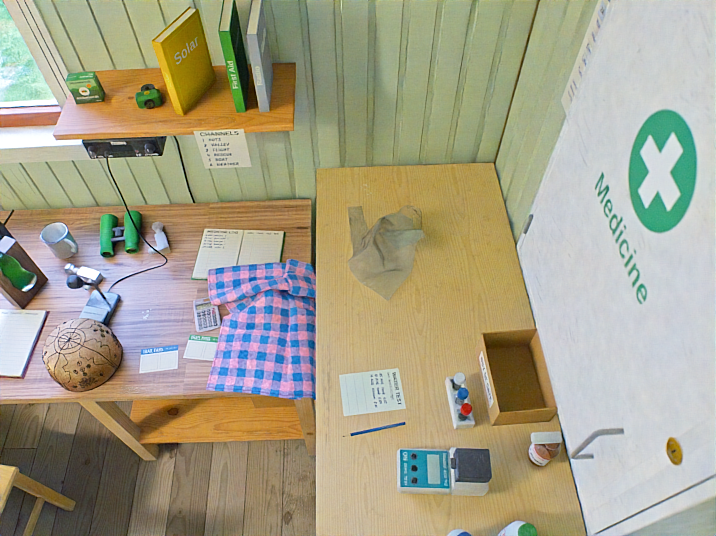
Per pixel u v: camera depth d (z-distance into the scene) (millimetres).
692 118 480
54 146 1647
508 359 1371
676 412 520
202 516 1993
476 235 1600
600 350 678
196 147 1702
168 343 1571
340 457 1244
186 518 1989
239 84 1279
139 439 1937
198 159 1743
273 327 1578
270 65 1380
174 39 1219
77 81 1326
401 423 1280
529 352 1381
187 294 1665
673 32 501
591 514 716
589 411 715
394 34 1409
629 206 596
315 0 1327
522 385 1331
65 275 1712
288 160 1770
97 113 1357
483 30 1407
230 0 1243
